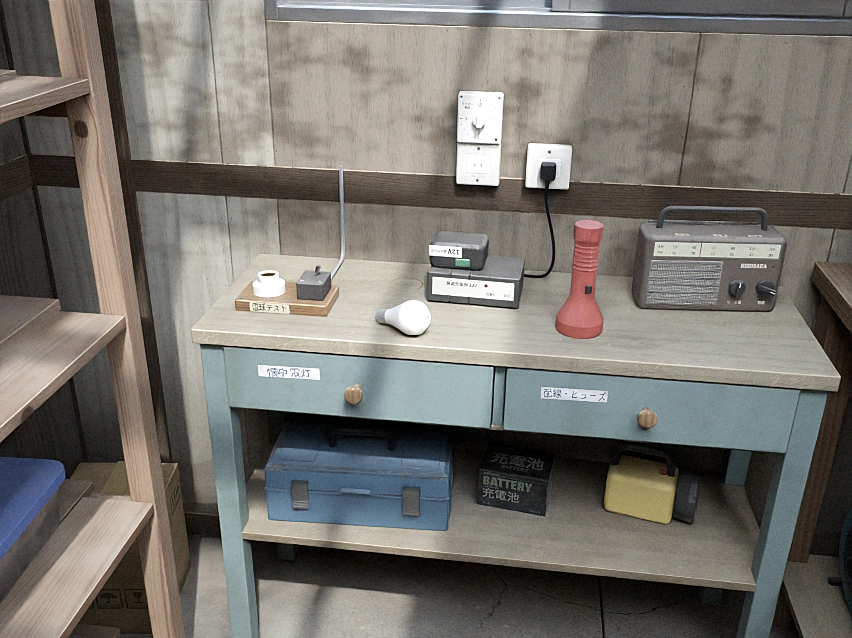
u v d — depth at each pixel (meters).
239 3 1.582
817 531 1.896
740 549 1.615
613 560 1.581
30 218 1.792
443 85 1.595
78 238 1.834
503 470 1.684
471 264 1.534
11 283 1.742
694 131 1.570
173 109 1.685
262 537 1.638
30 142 1.755
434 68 1.584
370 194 1.702
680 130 1.572
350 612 1.908
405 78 1.599
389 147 1.658
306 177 1.705
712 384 1.364
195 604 1.924
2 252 1.705
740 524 1.684
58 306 1.406
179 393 1.969
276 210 1.746
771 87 1.520
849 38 1.471
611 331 1.462
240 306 1.511
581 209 1.657
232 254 1.801
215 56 1.629
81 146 1.241
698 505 1.737
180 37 1.623
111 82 1.675
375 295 1.590
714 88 1.534
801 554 1.798
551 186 1.620
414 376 1.431
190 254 1.814
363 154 1.671
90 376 1.982
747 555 1.600
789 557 1.806
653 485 1.647
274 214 1.750
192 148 1.714
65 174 1.773
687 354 1.387
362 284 1.638
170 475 1.870
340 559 2.067
